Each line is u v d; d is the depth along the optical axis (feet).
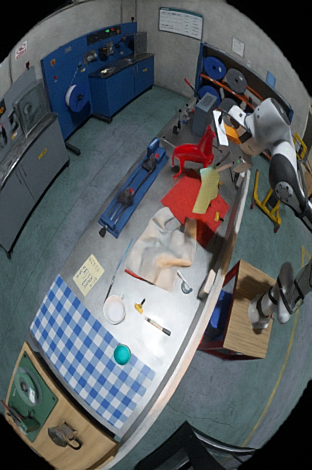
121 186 3.438
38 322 2.430
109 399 2.053
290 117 4.581
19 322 4.826
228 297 3.923
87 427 1.786
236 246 6.049
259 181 7.377
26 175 5.205
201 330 2.168
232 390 4.097
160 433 3.682
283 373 3.784
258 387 3.905
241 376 4.255
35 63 3.769
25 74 3.434
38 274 5.605
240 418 3.492
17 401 1.576
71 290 2.685
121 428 1.845
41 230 6.285
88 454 1.478
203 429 3.603
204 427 3.636
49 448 1.225
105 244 2.990
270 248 6.000
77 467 1.152
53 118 5.277
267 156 7.676
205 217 3.175
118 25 5.792
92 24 4.767
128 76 7.810
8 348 4.278
